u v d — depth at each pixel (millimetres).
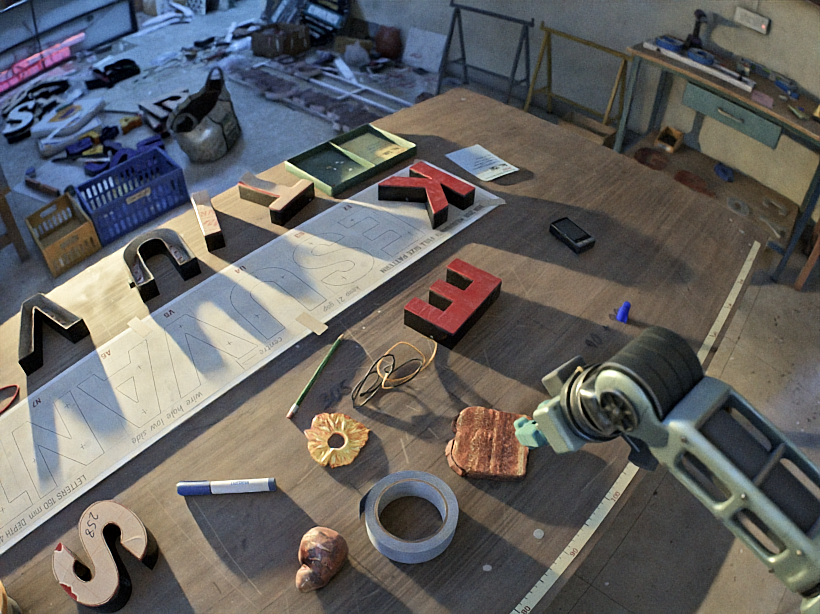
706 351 848
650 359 351
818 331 1976
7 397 721
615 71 2859
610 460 703
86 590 488
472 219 1082
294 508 645
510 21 2923
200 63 3998
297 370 807
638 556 1330
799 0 1828
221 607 537
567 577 582
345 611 549
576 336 871
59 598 502
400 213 1089
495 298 918
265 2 4738
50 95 3700
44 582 513
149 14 5613
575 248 1012
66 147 2889
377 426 742
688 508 1430
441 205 1044
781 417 1656
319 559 556
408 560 589
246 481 651
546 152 1309
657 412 339
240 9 5351
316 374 795
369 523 592
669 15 2418
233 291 917
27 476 619
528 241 1046
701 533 1364
